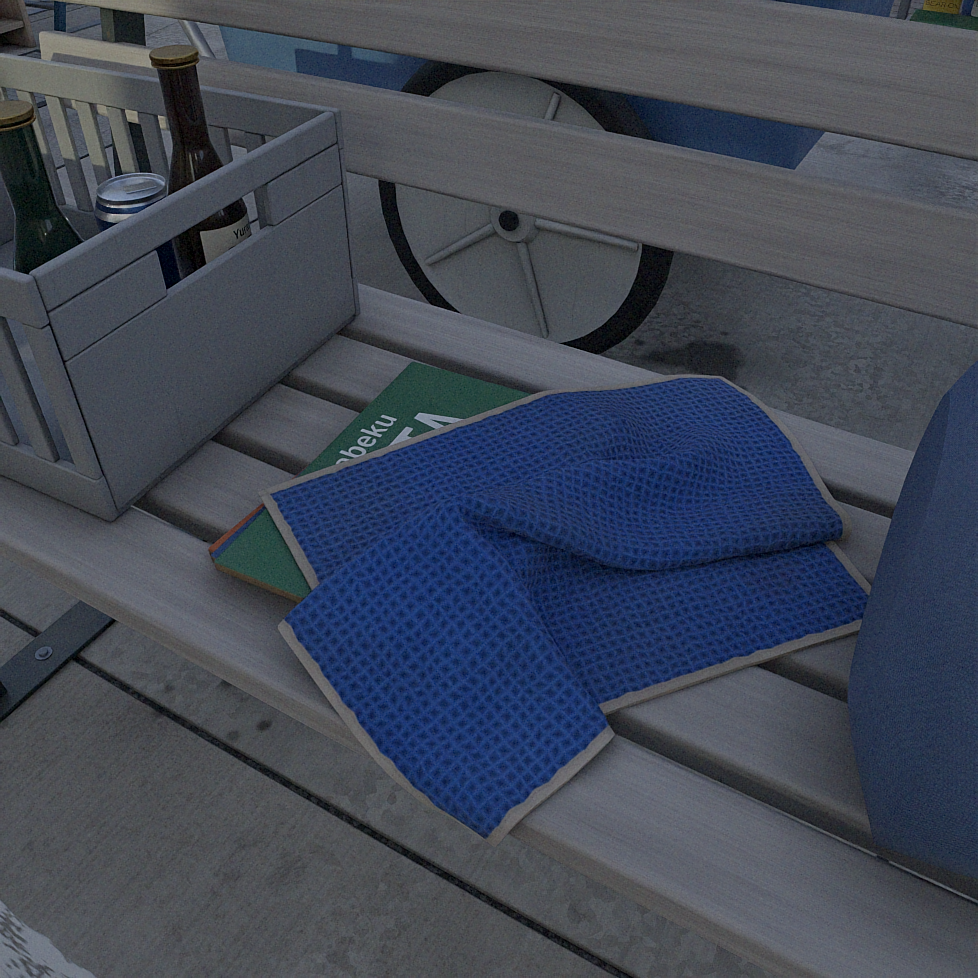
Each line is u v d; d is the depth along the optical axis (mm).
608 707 481
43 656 1061
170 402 602
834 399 1466
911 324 1644
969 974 378
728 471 623
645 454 638
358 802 931
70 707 1018
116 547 575
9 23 2960
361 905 850
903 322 1649
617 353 1568
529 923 844
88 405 538
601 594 541
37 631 1107
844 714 479
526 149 694
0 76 807
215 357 629
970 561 328
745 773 459
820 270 623
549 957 813
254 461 640
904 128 561
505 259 1441
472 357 740
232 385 656
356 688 479
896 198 582
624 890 425
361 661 482
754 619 526
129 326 548
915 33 537
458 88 1305
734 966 806
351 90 749
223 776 953
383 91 739
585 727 462
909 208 579
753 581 548
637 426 649
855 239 603
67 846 892
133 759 968
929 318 1661
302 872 874
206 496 612
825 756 460
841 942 390
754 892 407
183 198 555
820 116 583
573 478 567
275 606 538
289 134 629
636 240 681
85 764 962
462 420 631
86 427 544
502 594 487
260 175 613
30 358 728
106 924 834
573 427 621
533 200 708
